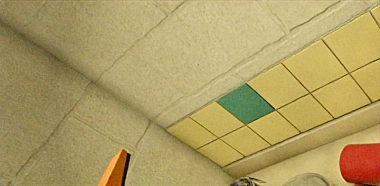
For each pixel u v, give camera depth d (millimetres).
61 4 574
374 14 538
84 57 663
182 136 829
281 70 643
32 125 591
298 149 822
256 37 598
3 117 560
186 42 617
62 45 644
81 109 672
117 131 718
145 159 747
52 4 576
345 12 548
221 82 689
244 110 738
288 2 541
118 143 709
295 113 734
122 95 741
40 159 581
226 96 708
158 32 605
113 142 701
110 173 113
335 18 558
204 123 783
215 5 555
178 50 633
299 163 820
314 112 727
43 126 604
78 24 604
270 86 677
